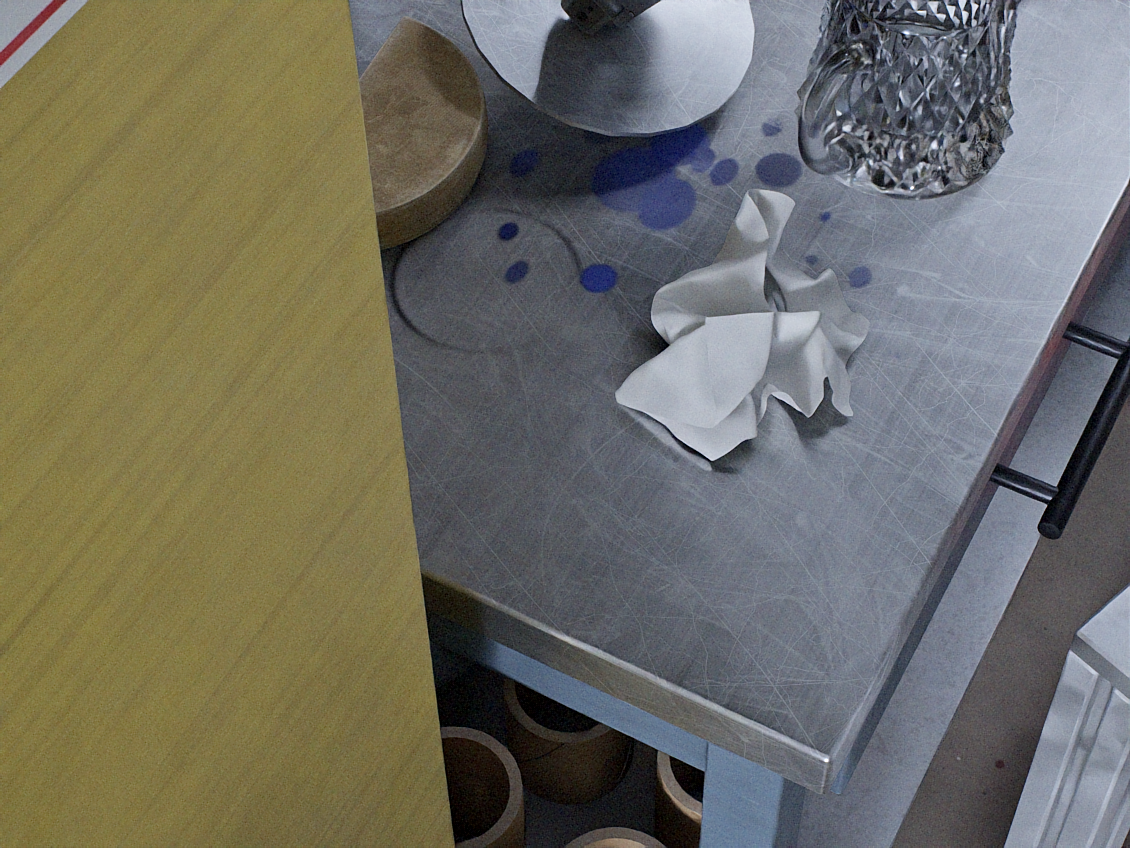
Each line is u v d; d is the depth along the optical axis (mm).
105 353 490
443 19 1063
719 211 977
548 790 1478
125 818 595
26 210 439
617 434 898
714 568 855
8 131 423
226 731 636
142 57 457
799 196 981
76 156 449
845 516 869
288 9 506
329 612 675
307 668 676
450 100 986
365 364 627
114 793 582
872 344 925
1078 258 953
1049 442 1674
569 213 978
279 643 648
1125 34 1043
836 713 812
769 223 936
